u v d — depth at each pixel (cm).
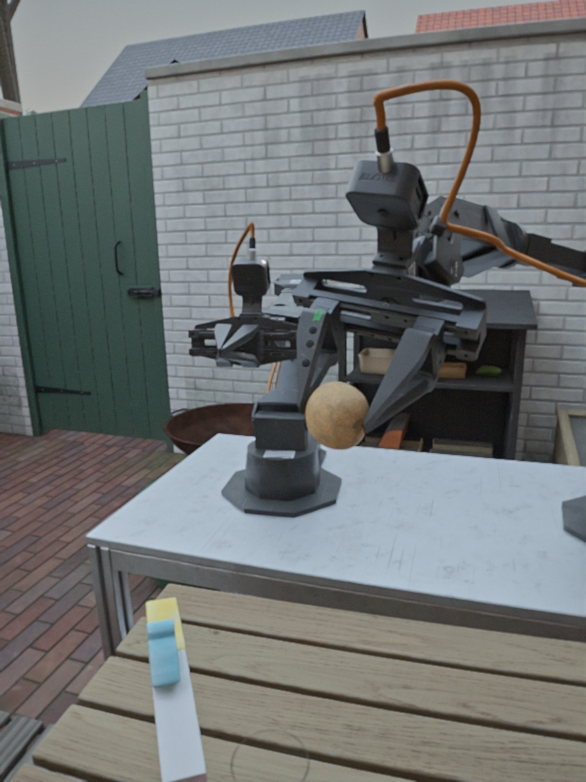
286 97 238.8
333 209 245.1
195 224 267.0
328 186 243.2
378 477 102.2
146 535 82.8
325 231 248.7
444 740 46.5
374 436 247.4
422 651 57.2
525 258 48.2
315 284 44.4
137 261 285.2
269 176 250.0
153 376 300.0
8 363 325.9
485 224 48.6
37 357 321.7
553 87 207.3
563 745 45.5
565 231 218.9
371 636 59.7
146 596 179.3
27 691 139.6
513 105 213.1
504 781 42.5
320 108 235.7
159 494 96.6
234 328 72.8
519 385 206.0
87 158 279.0
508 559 74.8
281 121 242.1
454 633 59.8
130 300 292.4
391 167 35.1
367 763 44.8
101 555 83.9
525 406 241.1
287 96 238.6
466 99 217.7
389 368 37.4
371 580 70.9
